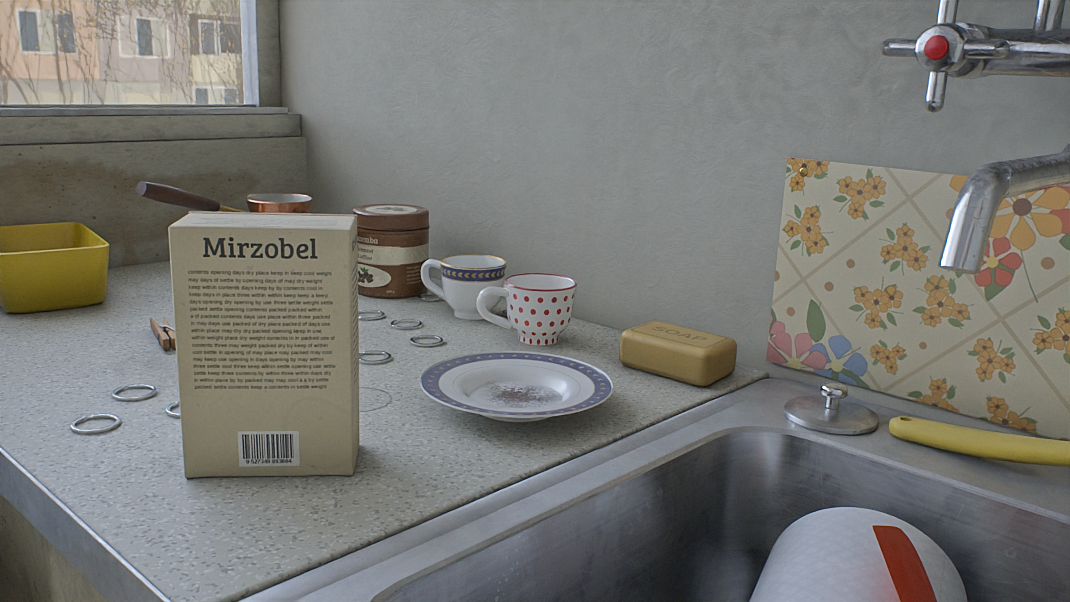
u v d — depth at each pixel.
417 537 0.475
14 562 0.700
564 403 0.627
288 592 0.422
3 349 0.741
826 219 0.707
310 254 0.504
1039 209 0.603
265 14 1.171
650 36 0.796
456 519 0.496
